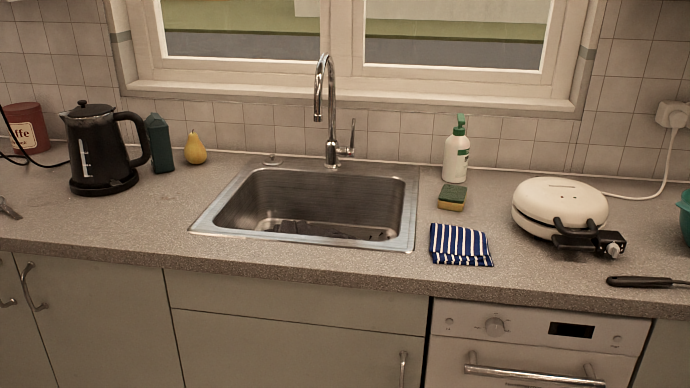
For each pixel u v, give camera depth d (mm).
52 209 1250
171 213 1236
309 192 1511
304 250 1087
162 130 1408
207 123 1593
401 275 1005
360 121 1509
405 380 1173
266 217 1556
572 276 1005
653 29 1275
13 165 1509
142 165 1516
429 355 1123
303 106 1516
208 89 1554
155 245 1100
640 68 1320
